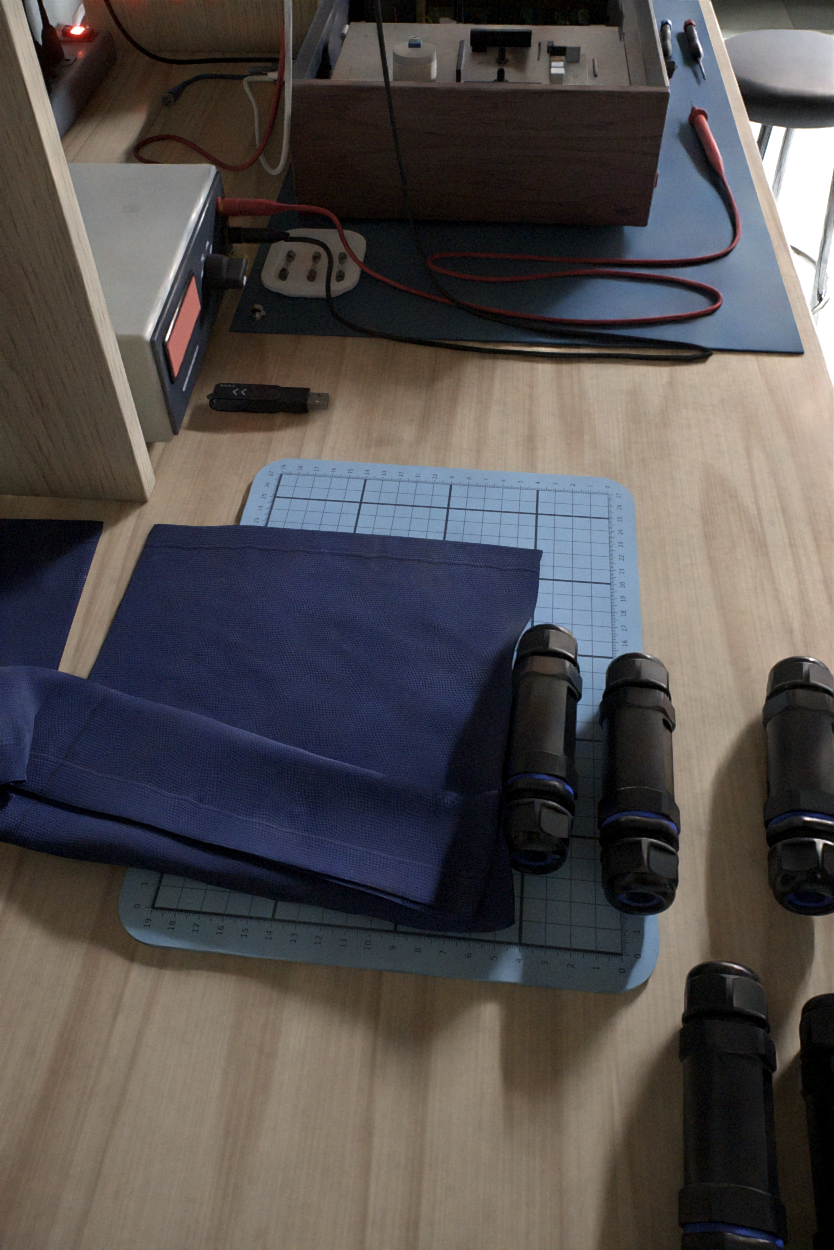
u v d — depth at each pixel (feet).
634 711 1.392
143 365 1.783
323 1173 1.114
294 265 2.381
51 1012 1.235
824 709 1.400
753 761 1.464
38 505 1.852
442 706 1.515
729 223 2.507
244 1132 1.142
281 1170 1.116
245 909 1.310
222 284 2.085
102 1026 1.223
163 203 2.063
